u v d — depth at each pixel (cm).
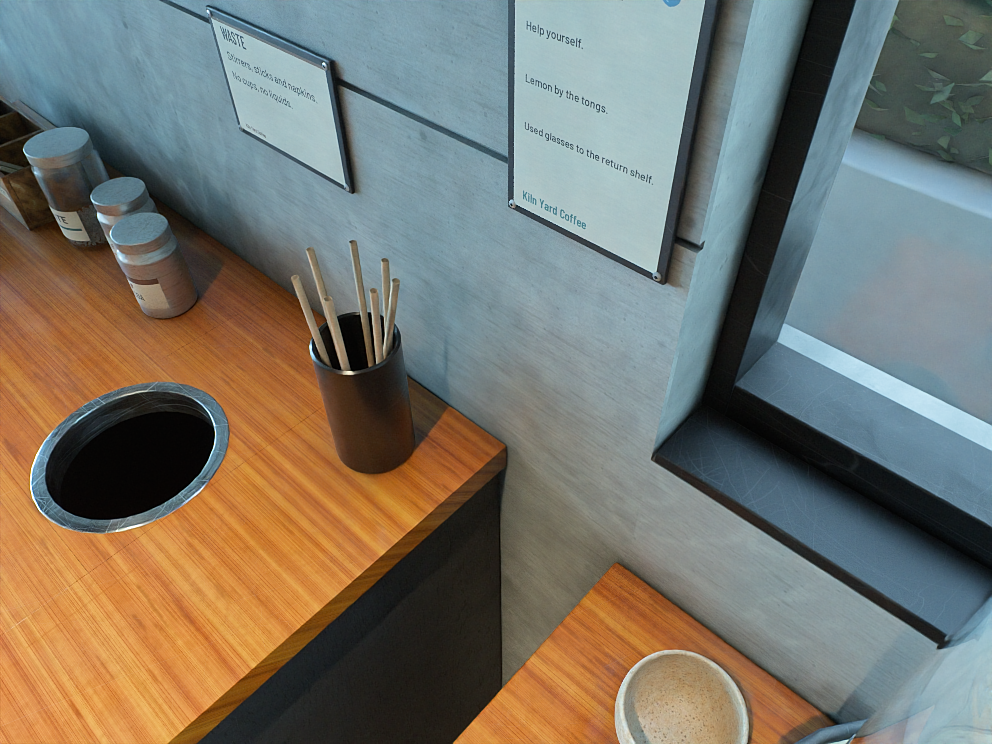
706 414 56.3
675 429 55.9
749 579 54.6
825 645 52.7
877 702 52.2
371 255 66.7
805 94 39.0
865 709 53.6
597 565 69.7
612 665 59.6
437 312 64.3
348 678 70.1
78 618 57.4
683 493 54.4
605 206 43.4
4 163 91.2
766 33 34.2
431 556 70.6
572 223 46.0
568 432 60.5
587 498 64.2
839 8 35.6
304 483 65.9
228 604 58.1
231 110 69.8
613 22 36.3
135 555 61.1
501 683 110.5
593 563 70.0
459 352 65.4
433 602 76.4
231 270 86.5
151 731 51.6
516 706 57.5
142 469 103.5
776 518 50.0
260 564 60.5
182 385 74.0
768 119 39.5
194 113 75.6
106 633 56.5
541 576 79.8
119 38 78.1
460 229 55.3
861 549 48.3
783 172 42.3
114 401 73.0
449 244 57.4
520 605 88.7
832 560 47.8
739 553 53.7
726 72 34.3
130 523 63.1
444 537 70.7
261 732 62.5
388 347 58.6
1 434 70.0
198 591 58.9
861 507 50.5
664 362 48.0
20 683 54.0
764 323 52.1
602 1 36.1
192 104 74.8
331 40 53.4
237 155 74.2
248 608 57.9
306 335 78.9
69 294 83.9
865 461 50.0
